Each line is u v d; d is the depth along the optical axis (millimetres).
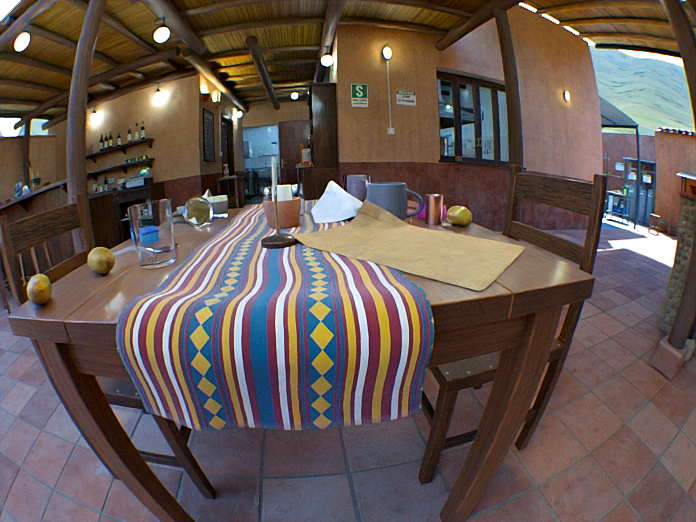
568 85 3524
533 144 3764
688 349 712
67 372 275
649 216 5176
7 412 565
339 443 929
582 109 3682
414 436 939
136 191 3545
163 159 3927
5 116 1738
